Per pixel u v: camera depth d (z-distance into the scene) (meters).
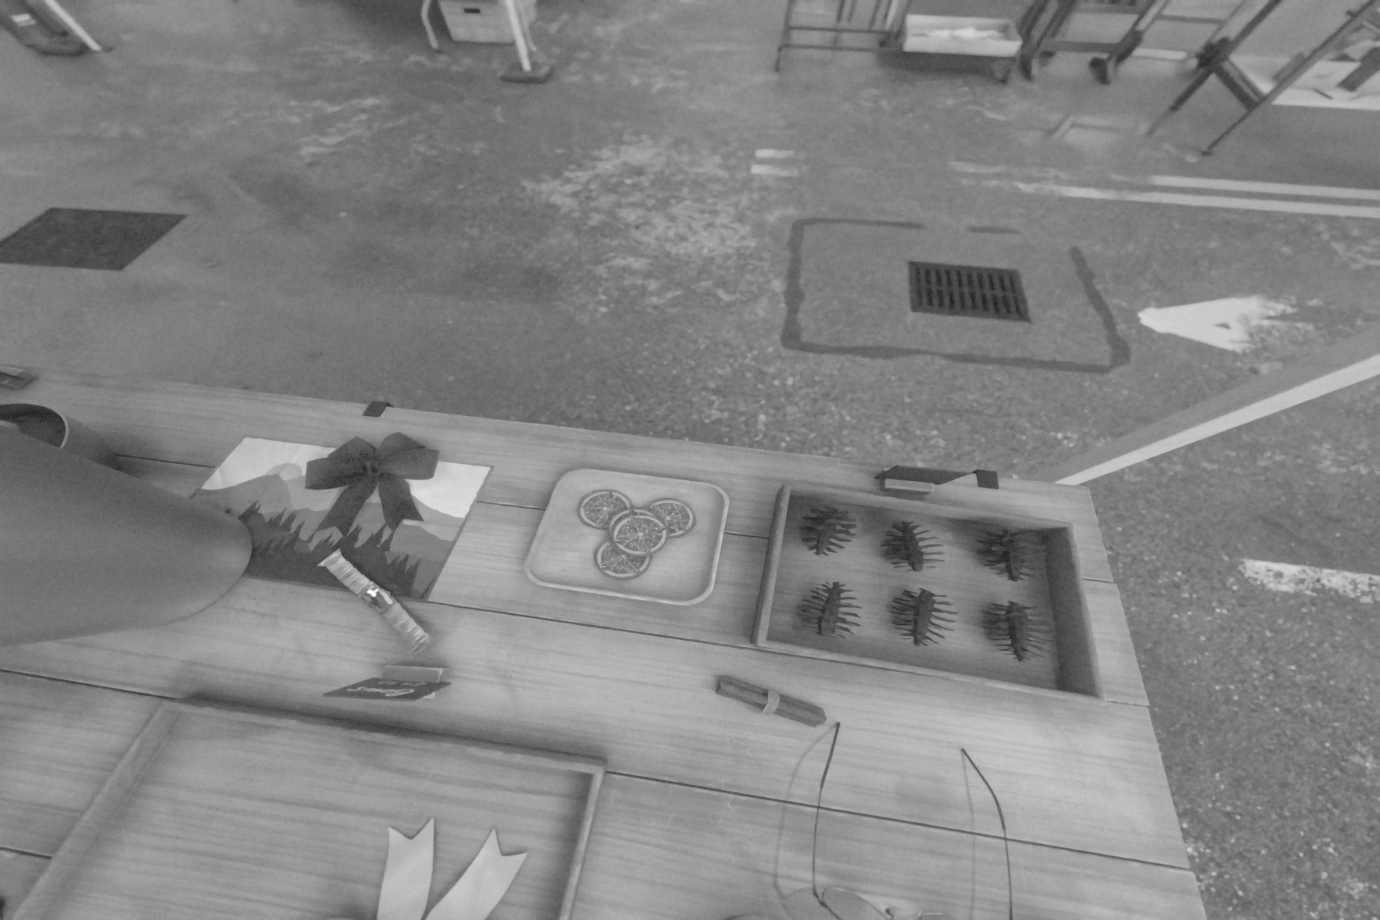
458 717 0.422
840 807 0.387
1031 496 0.538
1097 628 0.462
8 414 0.518
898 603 0.446
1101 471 0.599
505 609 0.472
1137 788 0.394
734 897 0.358
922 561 0.458
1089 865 0.368
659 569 0.487
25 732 0.416
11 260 1.888
